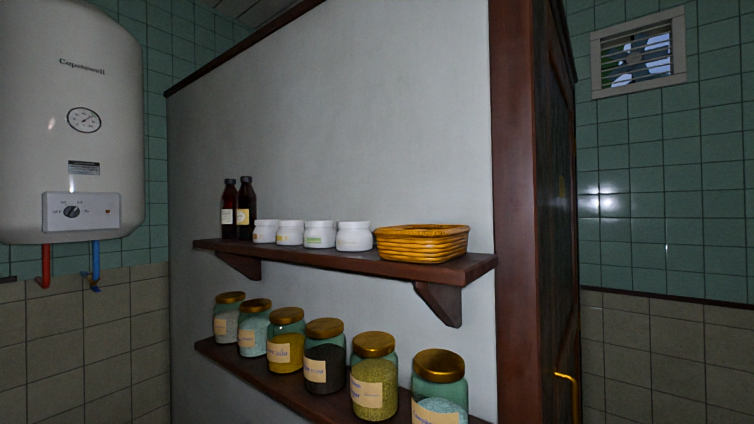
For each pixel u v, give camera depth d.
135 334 1.330
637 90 1.229
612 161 1.291
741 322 1.073
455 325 0.545
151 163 1.394
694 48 1.142
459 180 0.573
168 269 1.436
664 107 1.192
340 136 0.759
